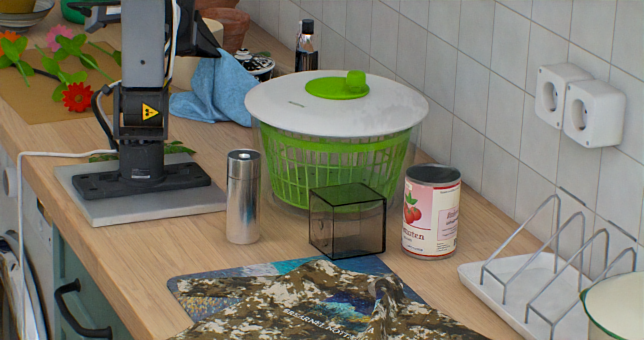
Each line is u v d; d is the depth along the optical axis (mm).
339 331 2029
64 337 2552
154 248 2251
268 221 2350
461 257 2259
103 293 2287
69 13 3190
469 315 2096
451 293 2153
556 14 2217
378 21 2733
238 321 2045
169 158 2526
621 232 2040
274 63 2794
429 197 2214
